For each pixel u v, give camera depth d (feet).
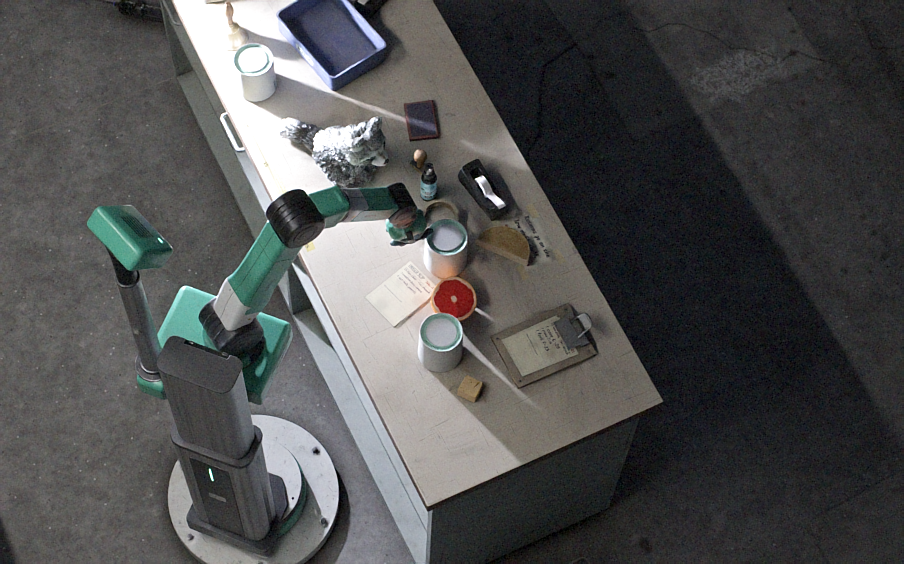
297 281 16.646
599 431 13.950
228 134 15.452
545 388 14.076
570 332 14.202
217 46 15.361
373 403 14.067
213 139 18.042
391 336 14.239
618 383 14.105
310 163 14.888
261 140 14.973
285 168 14.864
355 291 14.400
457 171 14.882
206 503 15.496
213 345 13.658
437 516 14.331
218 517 15.751
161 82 18.642
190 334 13.928
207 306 13.478
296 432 16.860
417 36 15.439
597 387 14.088
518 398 14.036
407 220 13.521
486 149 14.976
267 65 14.830
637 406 14.026
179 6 15.531
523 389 14.069
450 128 15.055
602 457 14.999
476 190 14.650
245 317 13.261
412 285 14.426
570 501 15.755
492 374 14.118
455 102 15.164
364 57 15.323
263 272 12.907
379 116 14.344
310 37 15.400
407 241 13.983
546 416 13.976
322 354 17.070
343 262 14.507
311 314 17.244
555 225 14.686
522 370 14.083
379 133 14.325
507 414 13.977
